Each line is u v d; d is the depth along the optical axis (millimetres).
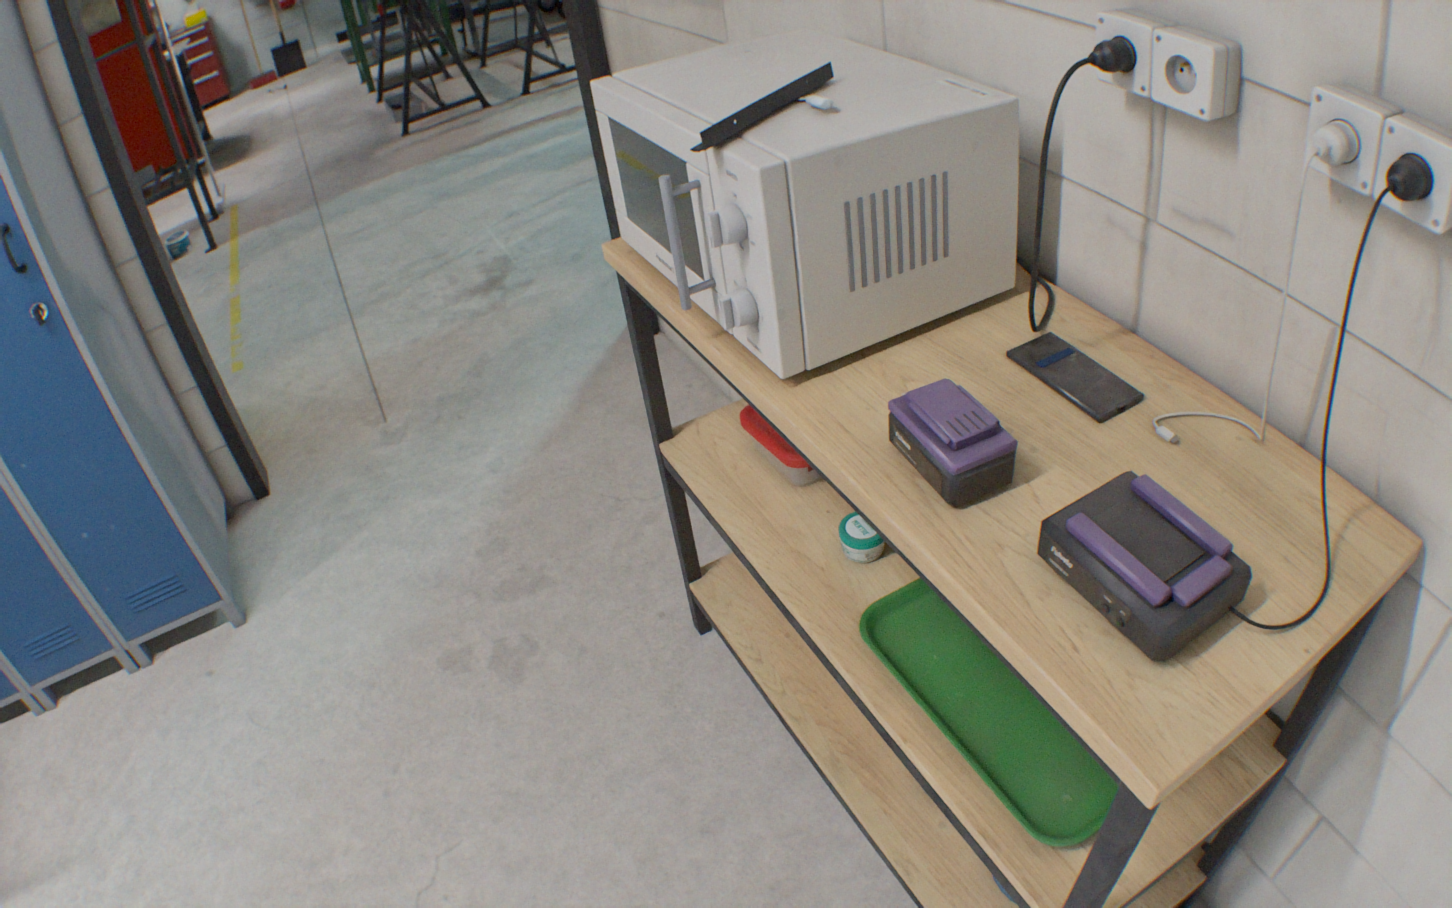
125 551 1793
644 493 2223
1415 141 523
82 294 1583
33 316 1434
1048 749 999
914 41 1148
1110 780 950
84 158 1726
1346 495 749
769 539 1340
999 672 1097
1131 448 850
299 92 6582
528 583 2045
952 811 986
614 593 1988
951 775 1002
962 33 1053
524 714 1767
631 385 2577
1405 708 764
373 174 4425
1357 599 657
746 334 1025
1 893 1461
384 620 2011
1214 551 662
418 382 2763
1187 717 615
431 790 1648
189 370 2147
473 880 1491
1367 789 843
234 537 2316
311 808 1634
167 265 2032
